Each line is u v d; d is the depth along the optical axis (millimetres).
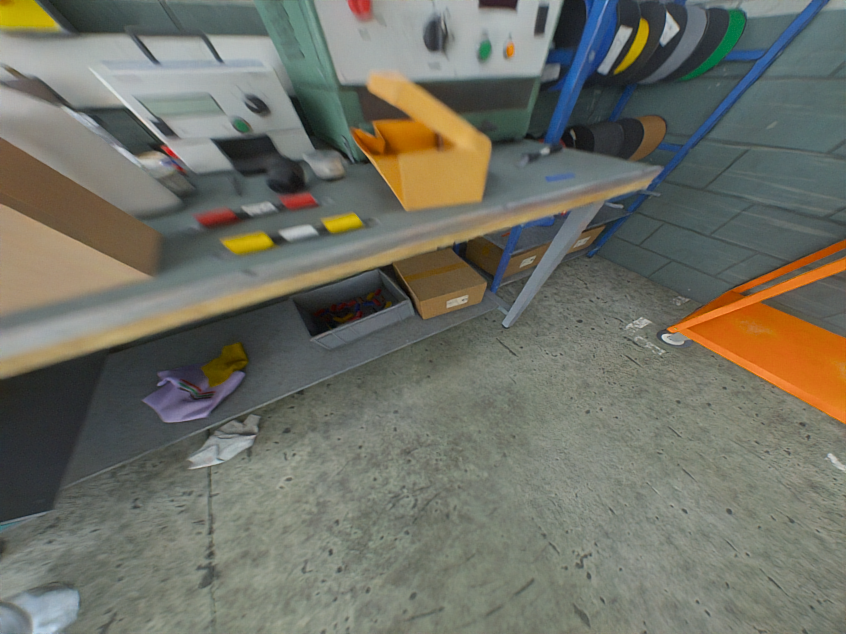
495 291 1267
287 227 275
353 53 312
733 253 1035
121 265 193
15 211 145
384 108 598
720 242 1049
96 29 395
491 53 382
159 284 205
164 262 228
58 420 584
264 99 364
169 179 320
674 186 1069
